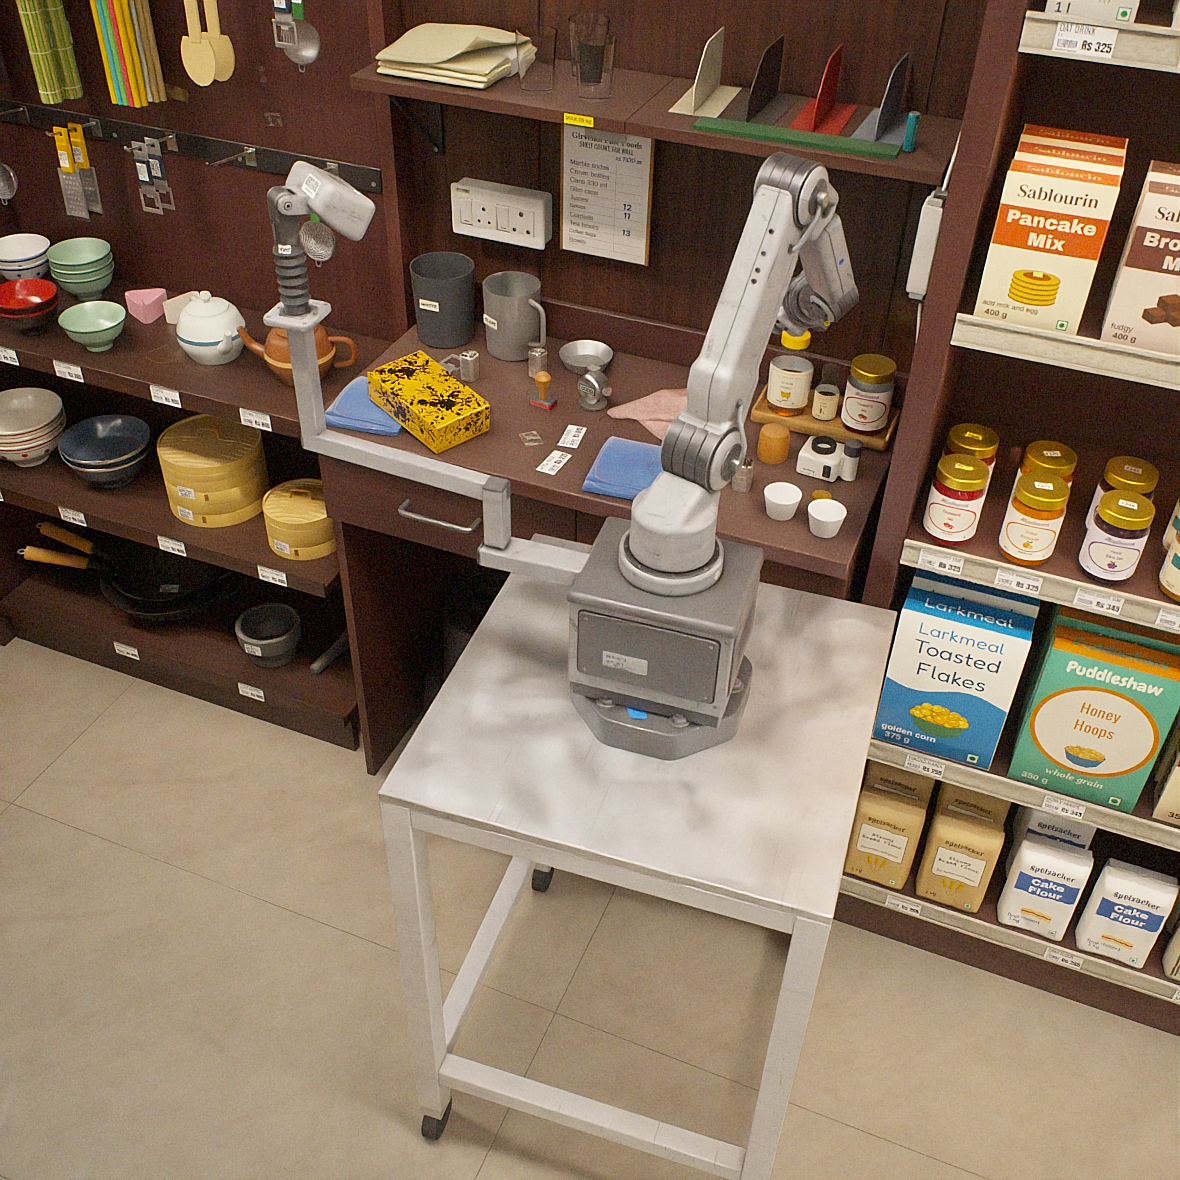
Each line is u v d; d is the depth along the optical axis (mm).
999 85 1365
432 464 1481
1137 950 2081
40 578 2883
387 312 2353
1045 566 1730
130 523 2473
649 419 2030
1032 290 1495
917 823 2117
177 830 2477
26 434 2519
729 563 1489
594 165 2011
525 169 2089
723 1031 2164
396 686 2581
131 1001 2184
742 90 1852
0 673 2810
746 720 1589
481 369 2155
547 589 1781
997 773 1969
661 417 2027
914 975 2258
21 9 2124
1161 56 1290
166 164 2347
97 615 2787
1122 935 2075
